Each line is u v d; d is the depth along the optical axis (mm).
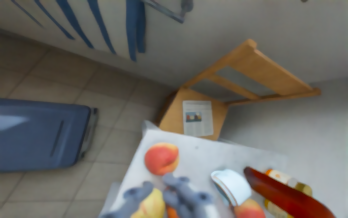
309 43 326
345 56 341
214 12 301
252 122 677
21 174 670
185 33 393
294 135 479
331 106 423
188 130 616
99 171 809
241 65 344
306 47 341
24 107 532
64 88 795
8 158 492
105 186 811
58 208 709
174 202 114
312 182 383
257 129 631
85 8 299
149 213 190
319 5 238
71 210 730
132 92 961
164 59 599
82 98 826
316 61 384
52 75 780
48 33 606
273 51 384
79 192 755
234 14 294
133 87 969
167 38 438
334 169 357
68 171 748
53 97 767
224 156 345
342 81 426
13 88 702
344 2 224
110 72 917
